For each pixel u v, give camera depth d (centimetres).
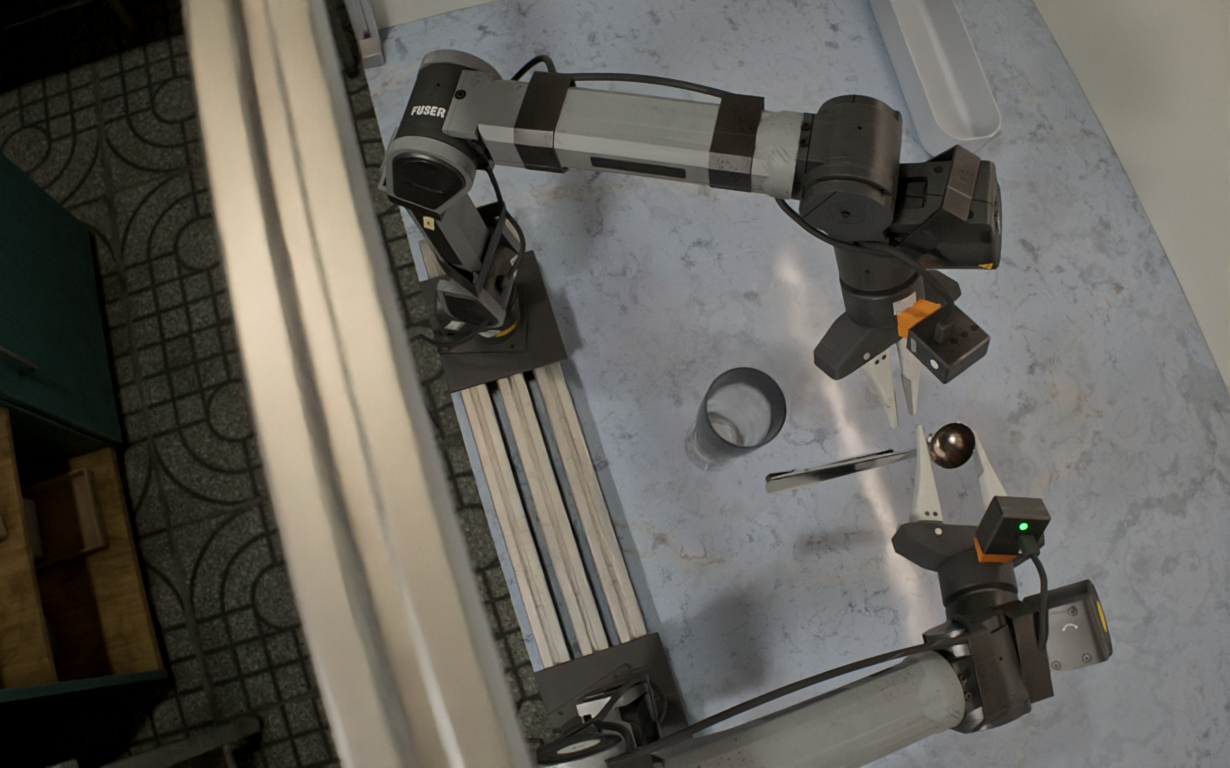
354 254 16.4
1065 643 54.6
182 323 174.8
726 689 91.3
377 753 14.0
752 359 101.6
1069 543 98.4
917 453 72.6
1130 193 112.7
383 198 185.8
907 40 115.8
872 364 64.5
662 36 113.1
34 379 131.8
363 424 15.5
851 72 113.9
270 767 152.8
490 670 14.8
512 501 92.1
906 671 51.9
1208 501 101.2
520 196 105.1
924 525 65.9
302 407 15.5
